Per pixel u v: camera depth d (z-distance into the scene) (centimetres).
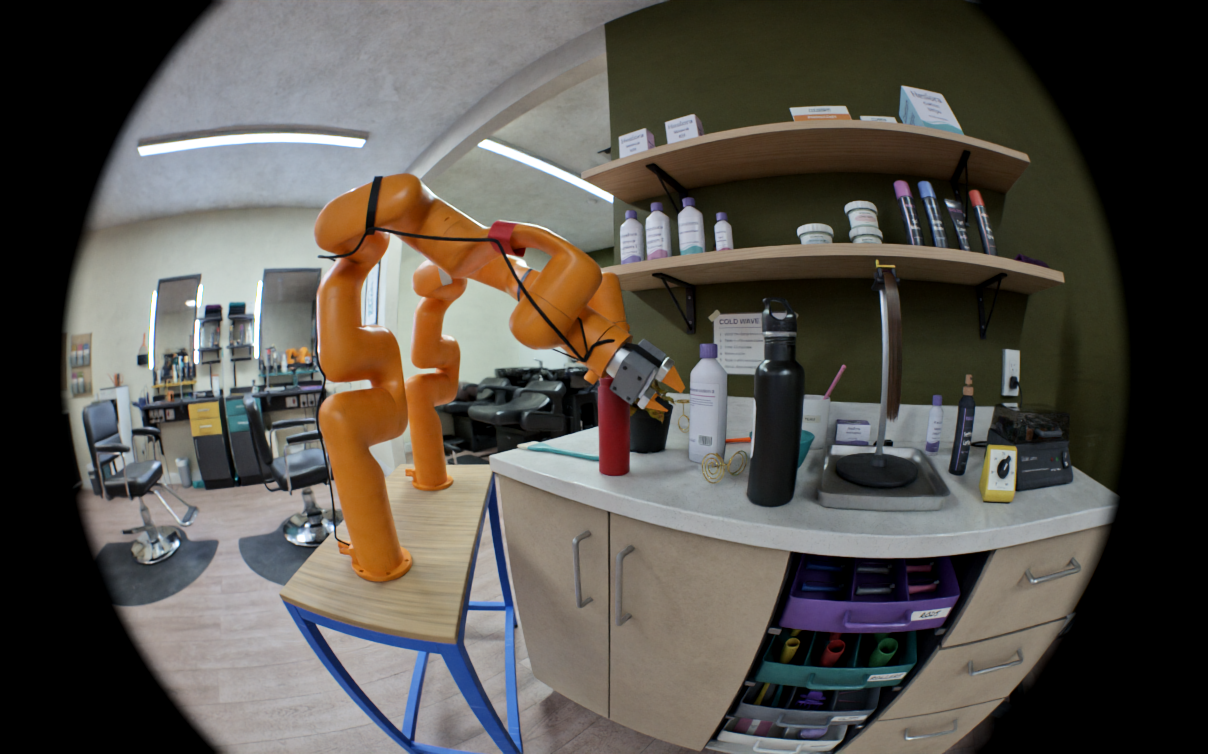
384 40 78.3
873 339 66.1
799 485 48.6
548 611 67.9
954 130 24.3
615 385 50.8
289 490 125.1
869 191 60.2
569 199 353.7
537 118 197.0
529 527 68.3
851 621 31.1
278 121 92.8
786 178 74.9
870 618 29.0
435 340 86.1
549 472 62.3
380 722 30.4
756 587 39.6
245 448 177.2
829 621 33.6
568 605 63.4
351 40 64.7
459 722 55.9
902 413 60.3
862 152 50.8
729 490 50.6
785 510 40.9
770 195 78.8
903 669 20.2
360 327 46.7
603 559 56.5
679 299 99.1
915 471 38.8
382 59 93.7
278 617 65.6
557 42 117.7
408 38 85.1
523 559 71.0
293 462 154.1
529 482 64.4
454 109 168.7
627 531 53.0
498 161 255.5
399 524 64.1
